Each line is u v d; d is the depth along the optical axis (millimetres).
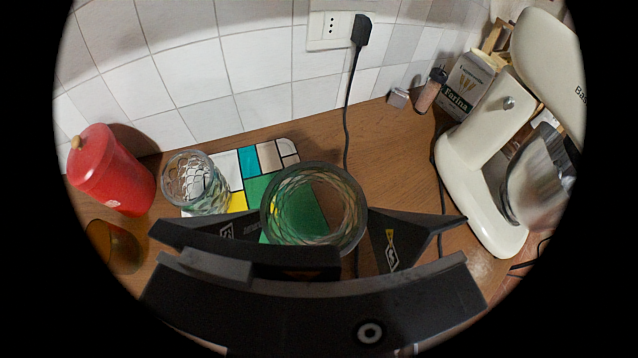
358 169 313
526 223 131
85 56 106
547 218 93
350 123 389
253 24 215
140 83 182
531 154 157
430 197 275
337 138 358
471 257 180
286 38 250
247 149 317
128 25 129
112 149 140
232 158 299
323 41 269
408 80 469
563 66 94
